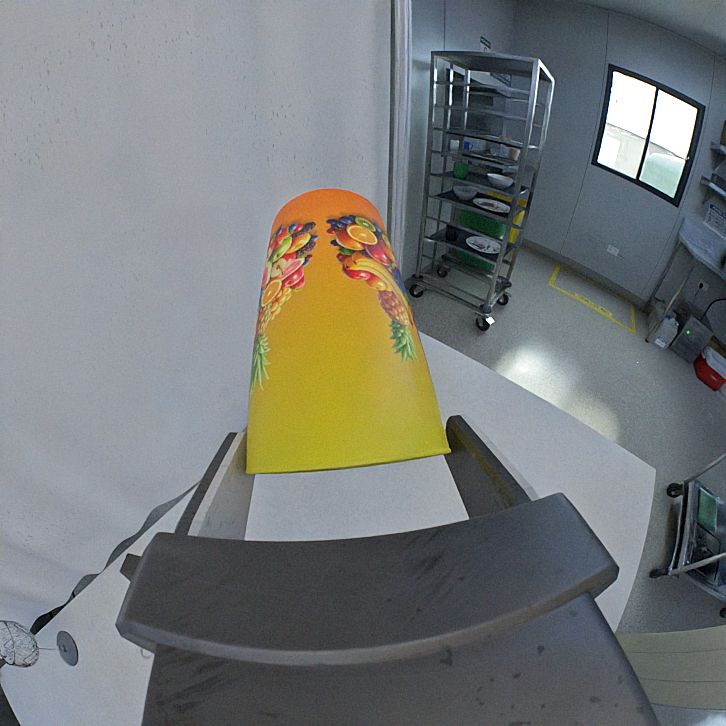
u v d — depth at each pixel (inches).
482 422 19.74
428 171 51.52
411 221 64.48
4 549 4.71
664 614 18.15
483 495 3.16
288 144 11.39
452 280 83.94
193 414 14.87
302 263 4.14
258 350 4.02
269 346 3.80
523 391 21.45
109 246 7.59
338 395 3.21
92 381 8.66
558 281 86.75
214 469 3.23
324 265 4.05
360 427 3.07
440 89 44.83
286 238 4.59
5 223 3.47
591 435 18.15
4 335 4.75
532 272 89.79
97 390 8.98
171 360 12.39
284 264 4.31
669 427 45.02
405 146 15.78
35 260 5.01
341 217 4.61
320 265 4.06
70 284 6.60
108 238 7.41
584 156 65.00
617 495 14.48
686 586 19.58
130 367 10.22
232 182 10.24
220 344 14.75
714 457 35.86
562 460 17.10
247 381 17.66
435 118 49.59
